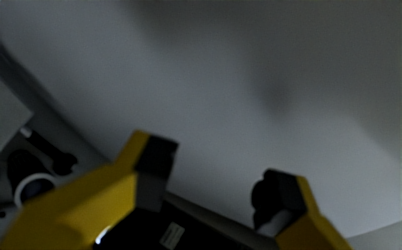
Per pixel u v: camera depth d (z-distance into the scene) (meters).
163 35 0.069
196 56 0.071
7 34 0.138
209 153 0.141
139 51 0.083
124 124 0.177
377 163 0.071
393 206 0.089
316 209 0.050
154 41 0.074
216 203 0.289
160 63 0.084
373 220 0.114
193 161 0.172
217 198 0.256
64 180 0.394
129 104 0.134
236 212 0.282
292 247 0.051
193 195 0.319
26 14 0.095
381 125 0.056
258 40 0.055
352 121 0.062
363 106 0.055
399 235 0.120
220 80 0.076
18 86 0.258
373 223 0.118
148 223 0.797
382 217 0.105
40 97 0.292
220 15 0.054
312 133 0.076
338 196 0.109
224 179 0.175
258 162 0.119
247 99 0.078
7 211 0.264
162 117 0.127
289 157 0.099
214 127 0.108
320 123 0.070
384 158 0.066
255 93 0.074
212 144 0.127
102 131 0.246
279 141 0.091
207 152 0.141
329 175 0.095
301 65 0.055
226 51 0.064
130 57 0.089
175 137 0.145
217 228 0.471
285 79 0.062
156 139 0.053
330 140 0.075
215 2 0.051
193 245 0.569
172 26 0.064
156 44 0.075
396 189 0.077
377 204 0.095
